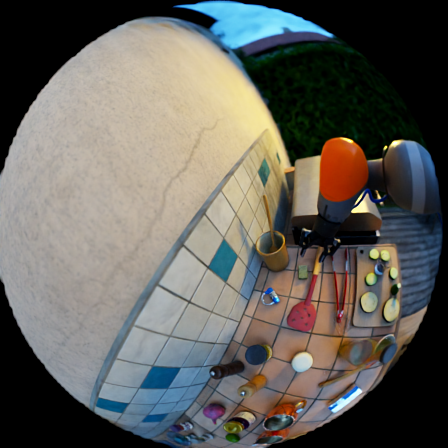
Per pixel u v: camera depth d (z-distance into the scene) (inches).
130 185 8.66
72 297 4.74
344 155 6.74
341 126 33.80
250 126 25.66
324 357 7.70
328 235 11.47
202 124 14.40
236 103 21.86
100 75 3.76
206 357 11.94
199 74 13.63
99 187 6.86
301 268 17.69
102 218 7.12
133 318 7.23
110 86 5.28
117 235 7.94
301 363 7.76
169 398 6.66
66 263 4.88
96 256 6.66
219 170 16.63
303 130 45.63
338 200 8.93
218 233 14.42
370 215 12.01
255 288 20.30
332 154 7.71
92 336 4.97
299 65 22.31
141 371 6.12
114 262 7.62
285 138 52.32
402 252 19.30
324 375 5.79
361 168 6.22
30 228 2.67
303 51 13.62
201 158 14.28
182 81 11.40
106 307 6.57
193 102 13.12
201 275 12.37
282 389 7.07
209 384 11.04
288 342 11.79
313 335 10.65
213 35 17.44
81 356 3.33
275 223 29.25
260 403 6.40
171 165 11.41
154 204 10.25
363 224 13.69
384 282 7.65
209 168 15.24
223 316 14.69
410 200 2.32
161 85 9.34
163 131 10.49
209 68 15.53
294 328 12.74
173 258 10.30
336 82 19.06
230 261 15.88
